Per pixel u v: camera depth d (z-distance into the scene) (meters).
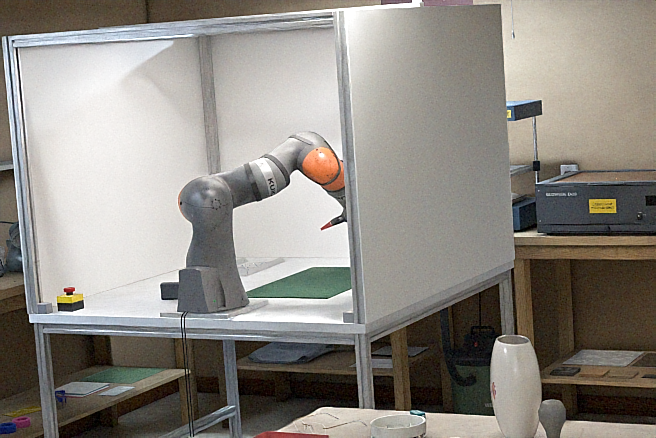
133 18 7.652
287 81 6.347
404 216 5.105
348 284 5.627
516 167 6.720
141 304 5.529
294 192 6.403
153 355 7.786
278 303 5.350
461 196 5.524
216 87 6.512
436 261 5.329
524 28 6.855
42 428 6.125
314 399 7.585
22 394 6.768
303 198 6.387
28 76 5.503
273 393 7.704
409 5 5.251
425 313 5.285
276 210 6.455
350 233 4.841
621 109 6.703
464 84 5.553
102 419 7.327
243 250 6.559
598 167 6.785
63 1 7.152
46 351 5.508
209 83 6.480
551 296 6.968
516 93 6.913
